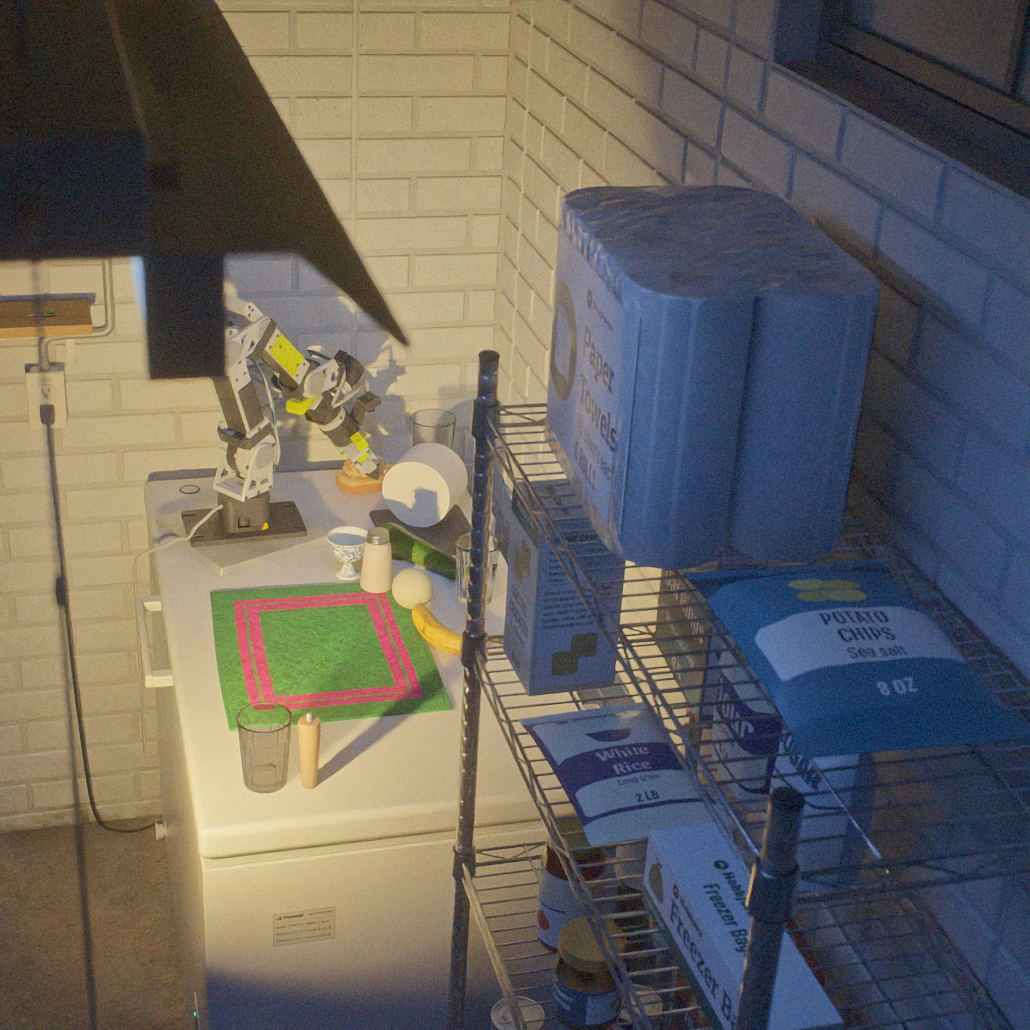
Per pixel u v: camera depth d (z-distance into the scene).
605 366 1.622
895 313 1.743
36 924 3.324
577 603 1.957
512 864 2.426
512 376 3.253
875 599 1.456
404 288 3.252
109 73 0.577
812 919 2.056
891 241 1.741
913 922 1.799
